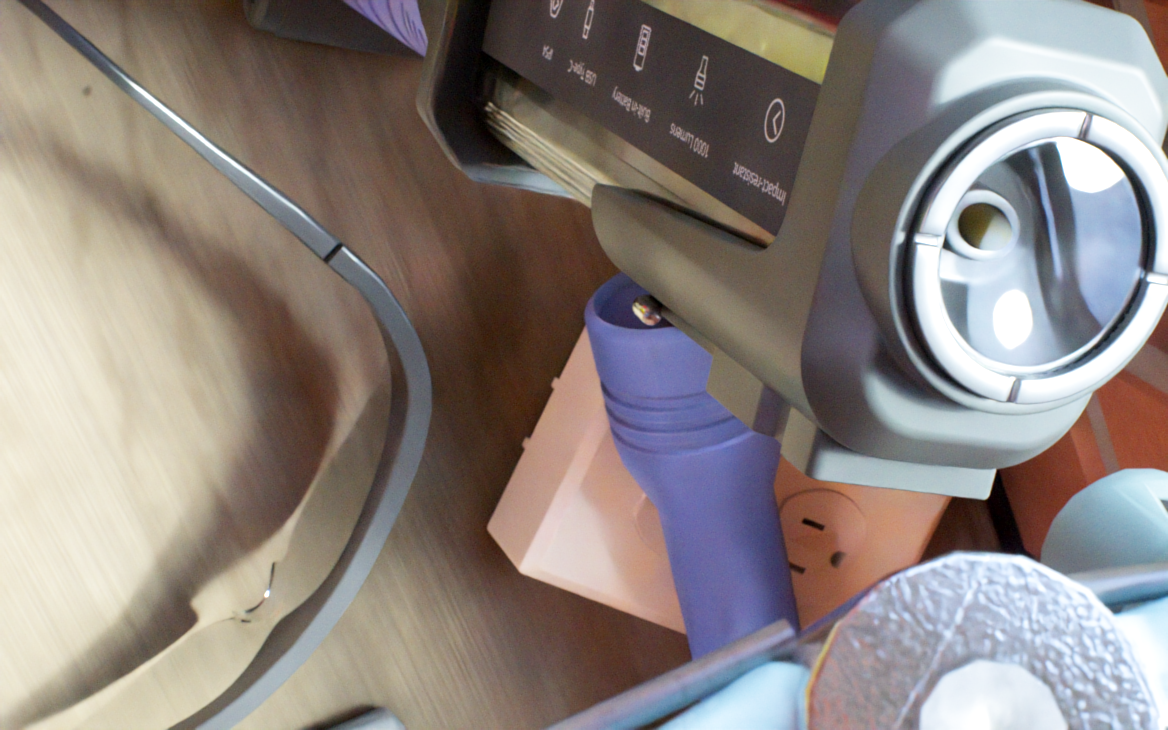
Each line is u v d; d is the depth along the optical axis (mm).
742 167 304
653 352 555
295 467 620
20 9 563
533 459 629
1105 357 269
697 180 317
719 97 313
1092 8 271
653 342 553
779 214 292
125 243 588
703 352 554
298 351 611
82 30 569
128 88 519
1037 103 258
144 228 589
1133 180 264
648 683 120
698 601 598
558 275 627
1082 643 115
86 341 593
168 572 618
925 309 259
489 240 618
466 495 638
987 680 113
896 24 263
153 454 607
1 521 600
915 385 270
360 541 582
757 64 303
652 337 554
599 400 606
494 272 621
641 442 573
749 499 581
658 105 333
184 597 621
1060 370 269
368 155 601
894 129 263
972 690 113
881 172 263
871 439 275
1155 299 268
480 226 616
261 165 593
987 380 265
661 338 553
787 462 624
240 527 620
